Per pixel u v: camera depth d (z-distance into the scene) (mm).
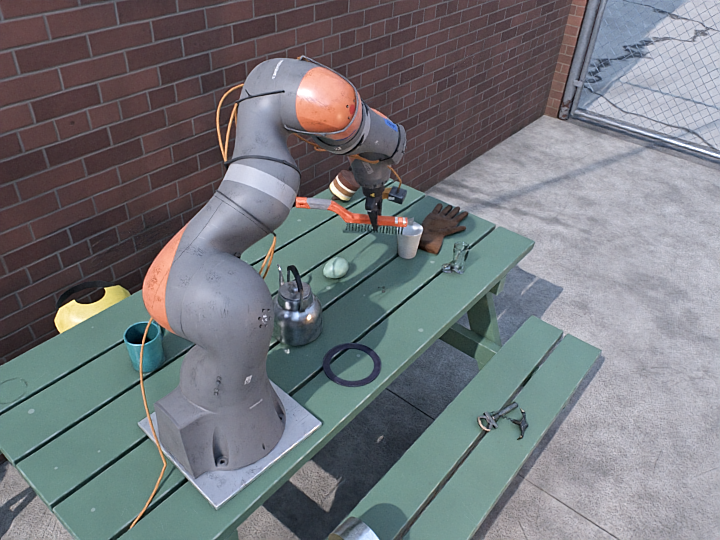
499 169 3858
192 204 2171
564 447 2156
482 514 1471
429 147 3394
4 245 1680
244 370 1073
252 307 1005
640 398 2359
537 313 2741
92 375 1393
